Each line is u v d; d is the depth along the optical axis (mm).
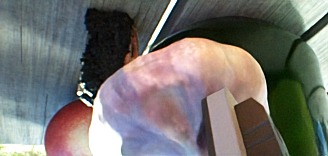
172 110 77
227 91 74
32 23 203
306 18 243
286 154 66
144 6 204
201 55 82
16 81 260
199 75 79
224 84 83
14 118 320
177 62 81
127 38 198
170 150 76
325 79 349
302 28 254
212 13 221
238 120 68
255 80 92
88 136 258
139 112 74
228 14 225
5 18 195
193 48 84
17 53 228
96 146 83
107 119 76
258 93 92
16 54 228
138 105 74
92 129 86
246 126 66
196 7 213
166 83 77
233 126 61
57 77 264
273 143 60
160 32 256
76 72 261
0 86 263
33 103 298
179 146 76
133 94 75
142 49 246
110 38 192
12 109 303
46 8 193
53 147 257
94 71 182
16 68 244
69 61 246
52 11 196
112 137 76
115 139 76
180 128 77
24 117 322
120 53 191
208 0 209
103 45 189
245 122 67
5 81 258
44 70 252
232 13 224
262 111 67
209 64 82
